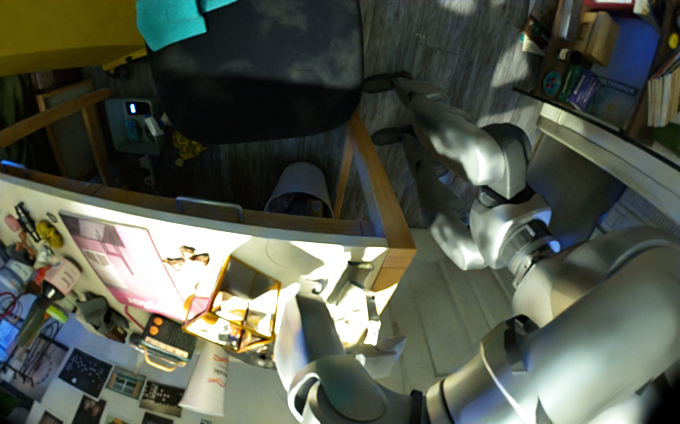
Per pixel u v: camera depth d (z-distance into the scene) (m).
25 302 0.570
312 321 0.174
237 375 0.662
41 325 0.385
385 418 0.094
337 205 1.023
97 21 0.462
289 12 0.398
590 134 0.716
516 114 0.998
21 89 0.523
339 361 0.136
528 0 0.737
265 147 1.072
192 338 0.460
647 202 1.056
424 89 0.621
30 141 0.600
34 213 0.308
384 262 0.346
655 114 0.363
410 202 1.241
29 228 0.310
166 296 0.398
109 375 0.515
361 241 0.338
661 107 0.336
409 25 0.827
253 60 0.441
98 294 0.439
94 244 0.330
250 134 0.521
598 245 0.083
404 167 1.134
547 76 0.710
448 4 0.779
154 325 0.428
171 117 0.492
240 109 0.488
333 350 0.153
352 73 0.459
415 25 0.826
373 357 0.170
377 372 0.171
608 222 1.381
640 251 0.057
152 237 0.321
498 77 0.915
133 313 0.470
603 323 0.053
